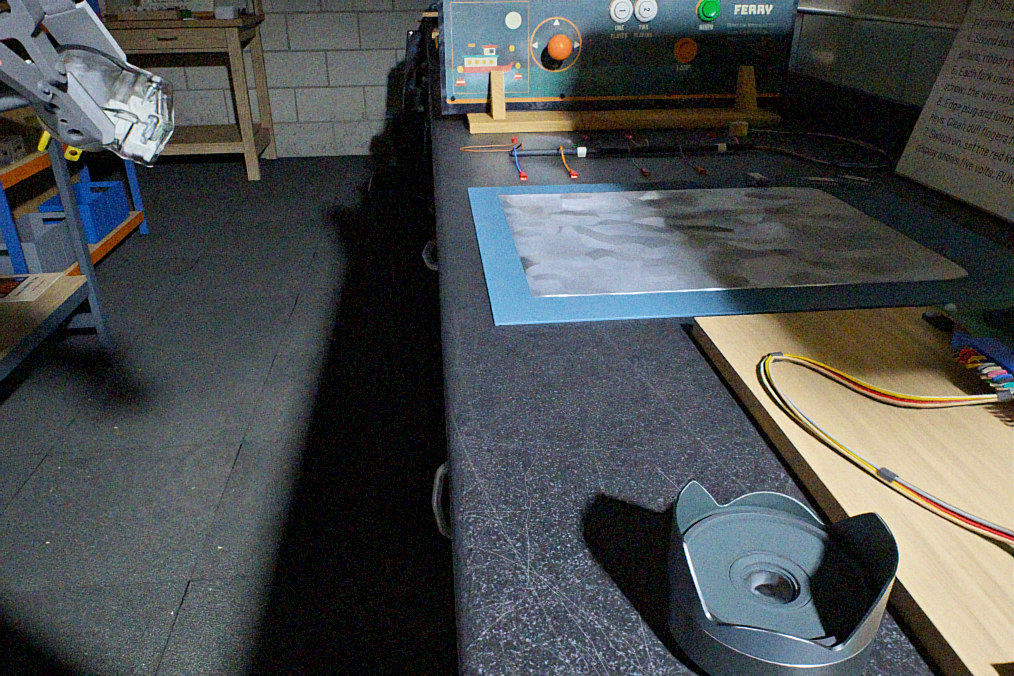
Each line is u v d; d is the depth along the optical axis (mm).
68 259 2798
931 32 867
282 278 3019
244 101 4253
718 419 382
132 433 2007
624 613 267
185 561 1568
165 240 3463
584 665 247
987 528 281
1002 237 638
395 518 1689
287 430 2016
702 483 335
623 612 268
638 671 245
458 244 630
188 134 4584
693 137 1026
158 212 3872
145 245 3402
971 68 744
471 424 380
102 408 2124
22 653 1354
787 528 269
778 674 221
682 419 383
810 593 243
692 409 391
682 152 906
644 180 817
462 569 291
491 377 424
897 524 291
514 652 252
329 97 4866
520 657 250
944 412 364
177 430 2019
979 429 350
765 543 264
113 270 3117
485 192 770
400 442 1961
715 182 800
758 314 469
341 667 1326
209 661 1338
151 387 2231
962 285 536
